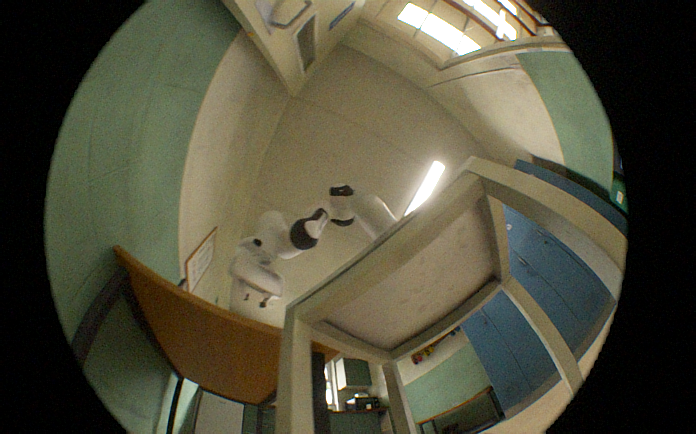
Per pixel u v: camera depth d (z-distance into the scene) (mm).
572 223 68
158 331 393
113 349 162
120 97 115
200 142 601
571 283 478
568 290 489
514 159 1544
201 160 679
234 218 1705
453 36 2596
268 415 1354
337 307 298
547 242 823
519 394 438
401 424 257
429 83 1448
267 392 632
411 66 1310
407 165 2094
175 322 356
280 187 2087
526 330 746
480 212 287
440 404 1321
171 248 636
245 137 1106
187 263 840
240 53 470
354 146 1959
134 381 207
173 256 669
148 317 356
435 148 2013
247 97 803
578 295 369
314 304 301
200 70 341
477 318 1285
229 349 410
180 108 367
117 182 223
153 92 216
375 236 651
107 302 160
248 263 473
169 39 135
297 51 597
